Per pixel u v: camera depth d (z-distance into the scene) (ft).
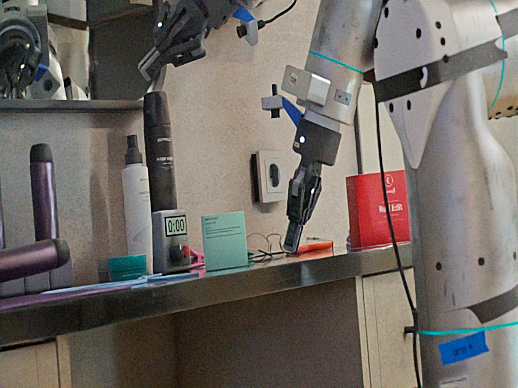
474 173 4.068
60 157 6.228
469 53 4.073
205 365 6.508
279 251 7.018
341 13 5.975
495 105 4.236
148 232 6.320
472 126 4.068
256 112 7.613
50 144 6.179
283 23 7.924
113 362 6.247
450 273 4.084
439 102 4.079
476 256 4.062
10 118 5.976
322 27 6.030
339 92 6.006
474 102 4.077
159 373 6.522
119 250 6.526
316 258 5.476
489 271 4.065
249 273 5.063
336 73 5.993
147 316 4.542
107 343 6.222
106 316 4.367
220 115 7.318
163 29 5.948
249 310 6.287
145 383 6.428
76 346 6.046
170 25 5.925
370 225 6.344
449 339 4.093
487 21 4.135
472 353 4.058
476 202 4.066
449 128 4.069
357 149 8.518
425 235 4.148
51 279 5.647
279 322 6.156
